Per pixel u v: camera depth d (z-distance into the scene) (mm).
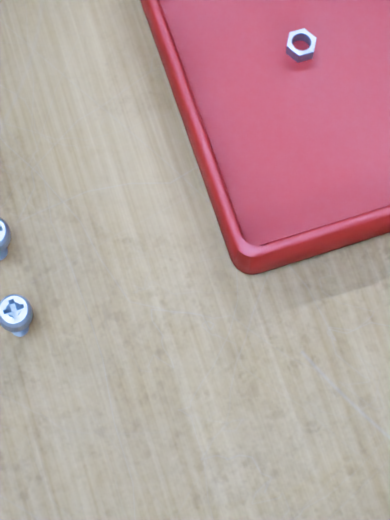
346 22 364
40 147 351
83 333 331
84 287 336
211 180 332
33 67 360
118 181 348
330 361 330
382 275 339
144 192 347
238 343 331
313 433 323
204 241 342
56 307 334
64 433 321
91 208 344
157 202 346
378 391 327
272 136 350
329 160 347
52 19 367
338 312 335
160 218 344
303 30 358
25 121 354
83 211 344
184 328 332
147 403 325
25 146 351
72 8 368
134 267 338
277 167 346
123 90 358
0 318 314
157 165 350
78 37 364
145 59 362
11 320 313
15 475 317
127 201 345
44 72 360
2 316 313
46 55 362
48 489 315
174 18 363
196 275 338
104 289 336
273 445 321
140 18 367
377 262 341
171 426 322
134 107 356
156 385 326
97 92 358
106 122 354
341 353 331
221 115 352
